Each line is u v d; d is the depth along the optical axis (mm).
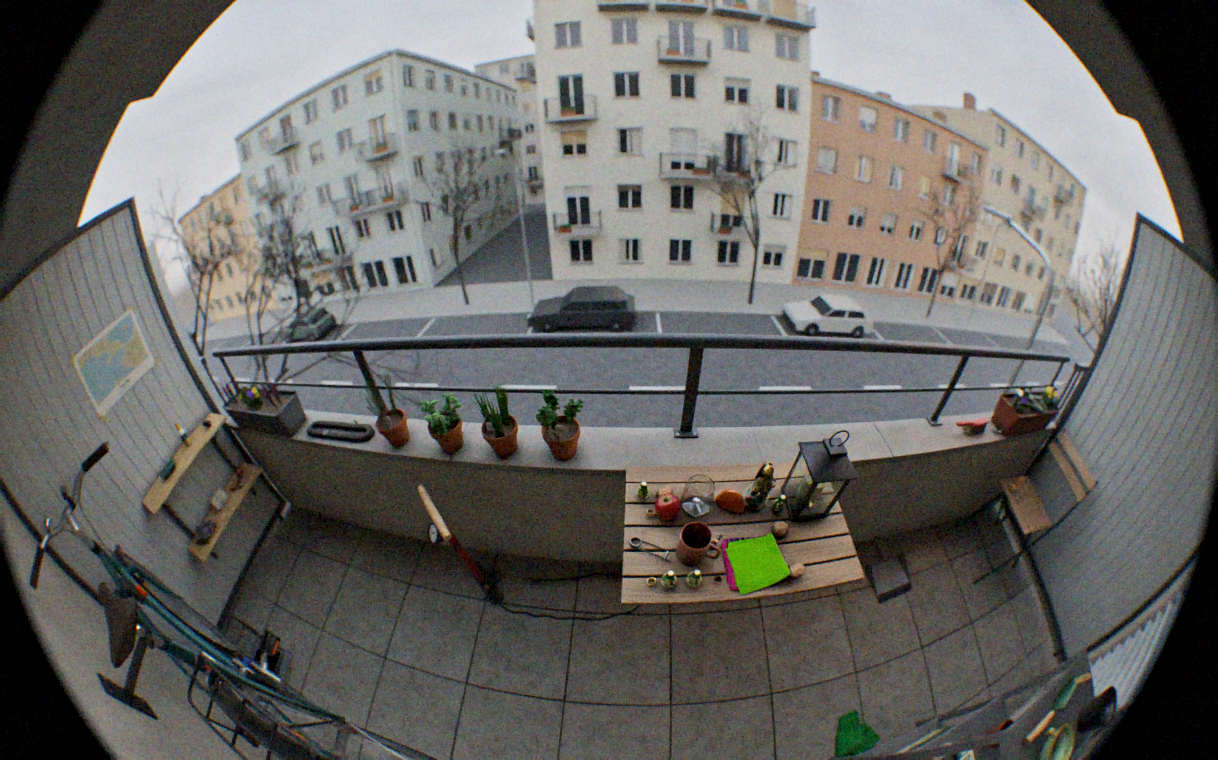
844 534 800
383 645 1113
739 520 883
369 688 926
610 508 1241
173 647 216
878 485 1130
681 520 902
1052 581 629
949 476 1111
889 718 673
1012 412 902
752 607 1276
